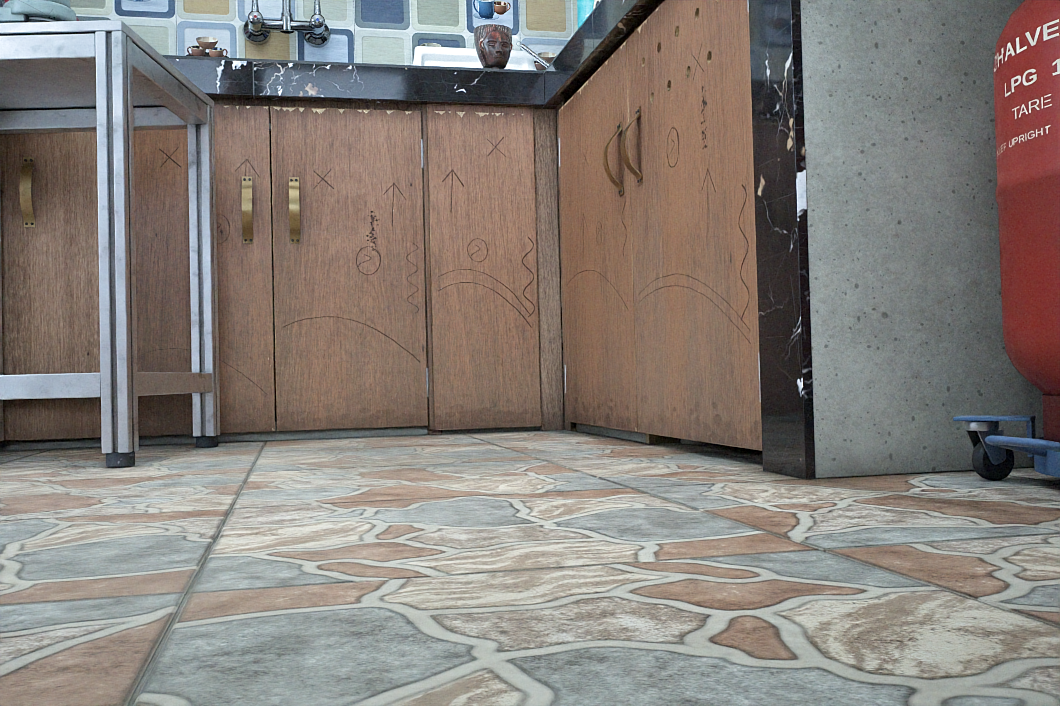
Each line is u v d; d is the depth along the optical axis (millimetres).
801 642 449
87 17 2622
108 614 539
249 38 2692
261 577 632
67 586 617
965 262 1155
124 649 467
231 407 2056
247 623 511
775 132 1155
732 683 393
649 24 1615
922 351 1140
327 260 2106
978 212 1161
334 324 2105
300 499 1040
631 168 1665
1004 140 981
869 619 487
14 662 449
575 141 2052
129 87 1534
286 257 2088
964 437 1148
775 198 1159
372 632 486
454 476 1241
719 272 1368
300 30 2677
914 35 1149
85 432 1994
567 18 2903
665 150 1557
